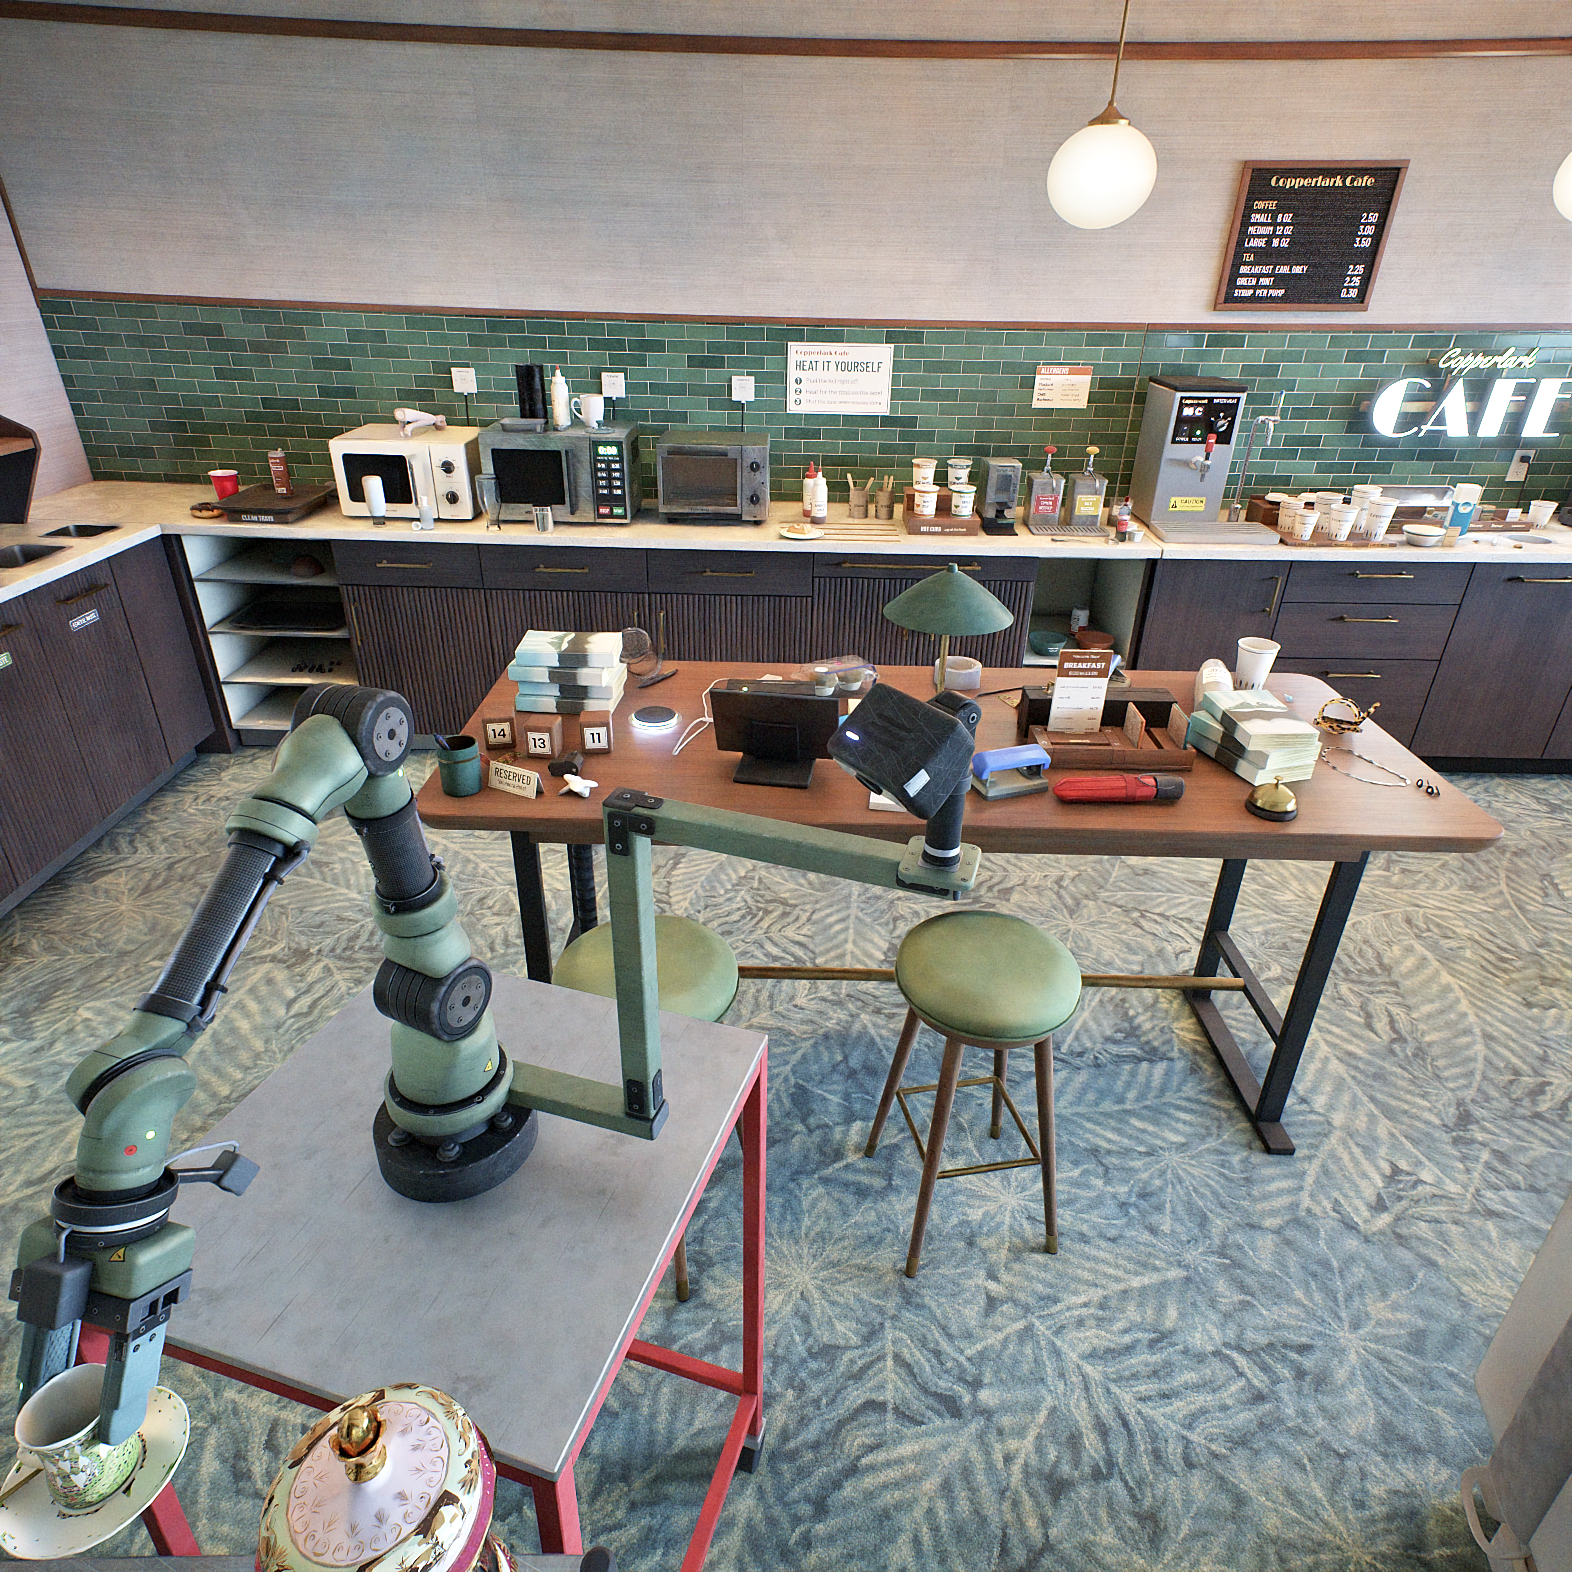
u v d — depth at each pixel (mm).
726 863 3371
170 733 3679
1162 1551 1627
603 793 1907
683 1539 1623
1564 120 3520
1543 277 3735
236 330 3840
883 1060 2564
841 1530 1638
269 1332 943
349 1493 541
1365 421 3953
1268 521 3798
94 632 3282
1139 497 3898
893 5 3374
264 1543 529
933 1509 1668
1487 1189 2266
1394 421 3882
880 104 3496
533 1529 1633
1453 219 3650
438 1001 989
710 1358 1876
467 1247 1022
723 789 1931
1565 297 3765
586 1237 1033
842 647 3784
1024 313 3790
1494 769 4079
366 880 3241
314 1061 1247
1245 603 3688
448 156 3581
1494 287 3749
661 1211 1062
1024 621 3726
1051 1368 1876
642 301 3782
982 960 1859
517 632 3766
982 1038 1762
